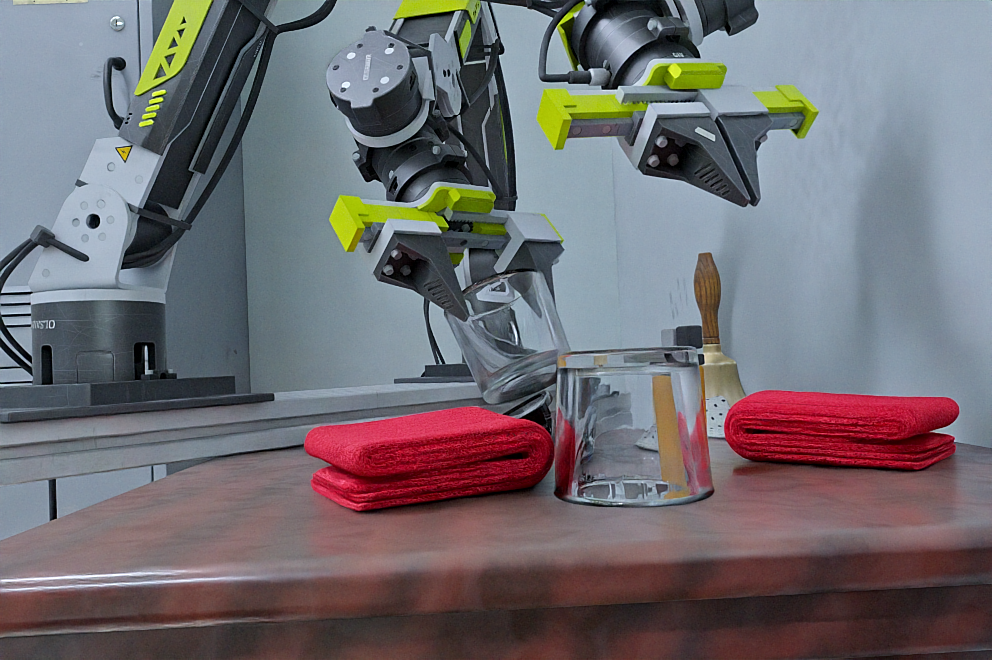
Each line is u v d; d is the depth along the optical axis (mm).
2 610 261
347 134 1620
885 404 398
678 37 498
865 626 288
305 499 389
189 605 262
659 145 455
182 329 1230
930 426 408
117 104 1158
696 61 482
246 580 264
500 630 284
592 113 461
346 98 530
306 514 350
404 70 531
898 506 310
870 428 396
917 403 416
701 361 405
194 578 264
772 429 432
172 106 568
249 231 1608
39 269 579
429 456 355
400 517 333
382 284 1612
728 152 452
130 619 262
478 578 265
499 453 374
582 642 285
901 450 399
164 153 575
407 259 510
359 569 265
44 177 1152
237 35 599
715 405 626
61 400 522
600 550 269
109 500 413
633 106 474
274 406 630
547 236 584
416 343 1609
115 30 1159
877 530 275
